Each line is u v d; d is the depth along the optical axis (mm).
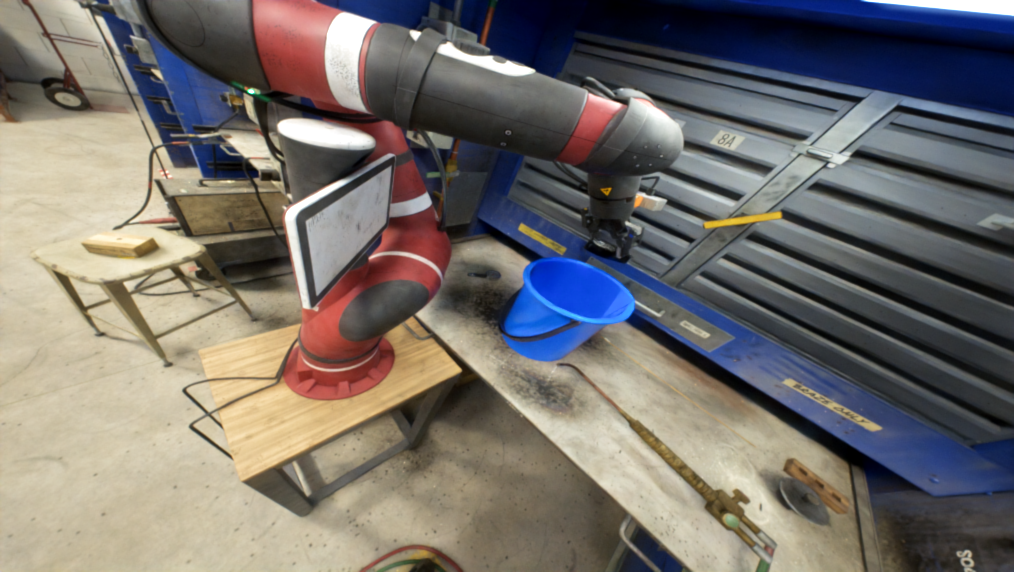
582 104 269
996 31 324
